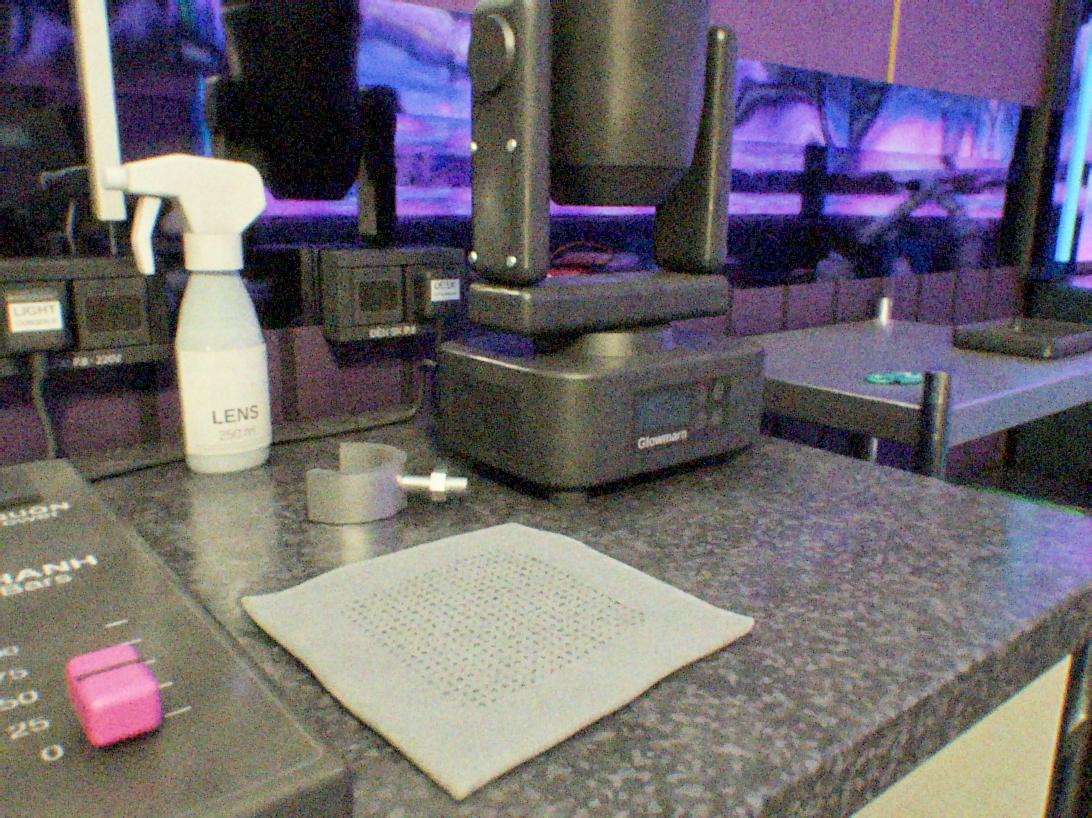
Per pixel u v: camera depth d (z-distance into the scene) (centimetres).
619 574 41.6
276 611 37.3
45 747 20.8
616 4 49.7
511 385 52.4
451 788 26.6
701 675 33.8
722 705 31.8
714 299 61.6
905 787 61.4
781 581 42.2
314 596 38.9
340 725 30.3
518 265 51.3
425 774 27.8
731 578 42.5
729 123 59.4
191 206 54.0
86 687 20.3
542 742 28.7
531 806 26.4
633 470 53.4
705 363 55.7
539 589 40.2
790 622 38.1
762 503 53.1
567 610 38.2
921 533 48.5
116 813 18.6
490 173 51.9
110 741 20.1
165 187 52.8
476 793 26.9
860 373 83.2
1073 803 110.3
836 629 37.5
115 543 33.0
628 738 29.8
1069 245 148.9
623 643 35.0
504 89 49.8
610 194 54.0
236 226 55.9
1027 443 155.0
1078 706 107.7
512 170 50.3
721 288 61.8
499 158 51.1
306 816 19.9
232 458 57.5
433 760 27.6
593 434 50.8
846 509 52.2
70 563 31.2
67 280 58.2
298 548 45.6
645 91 51.0
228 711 22.3
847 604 39.9
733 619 36.9
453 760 27.6
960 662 34.9
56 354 57.2
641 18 49.9
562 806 26.4
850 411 75.0
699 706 31.7
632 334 55.6
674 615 37.4
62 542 33.0
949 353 94.8
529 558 43.4
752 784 27.5
